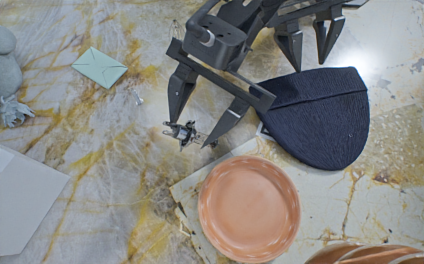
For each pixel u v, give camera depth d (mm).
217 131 315
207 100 478
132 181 417
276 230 375
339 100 451
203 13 182
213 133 319
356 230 380
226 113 297
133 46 535
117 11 578
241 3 273
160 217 393
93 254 374
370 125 450
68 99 484
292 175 416
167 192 409
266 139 443
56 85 498
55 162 433
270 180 406
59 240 383
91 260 371
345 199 399
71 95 488
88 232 387
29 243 382
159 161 430
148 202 403
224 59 209
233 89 299
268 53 520
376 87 482
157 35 546
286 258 367
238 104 298
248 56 518
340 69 475
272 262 365
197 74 339
